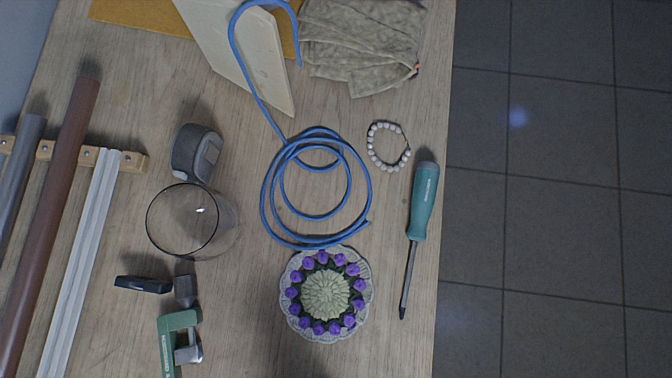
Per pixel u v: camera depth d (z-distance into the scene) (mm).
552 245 1365
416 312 456
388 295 460
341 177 493
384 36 500
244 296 459
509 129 1464
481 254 1356
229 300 457
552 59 1533
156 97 516
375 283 463
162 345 423
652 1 1597
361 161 492
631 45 1549
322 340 443
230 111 512
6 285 460
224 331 449
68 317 422
